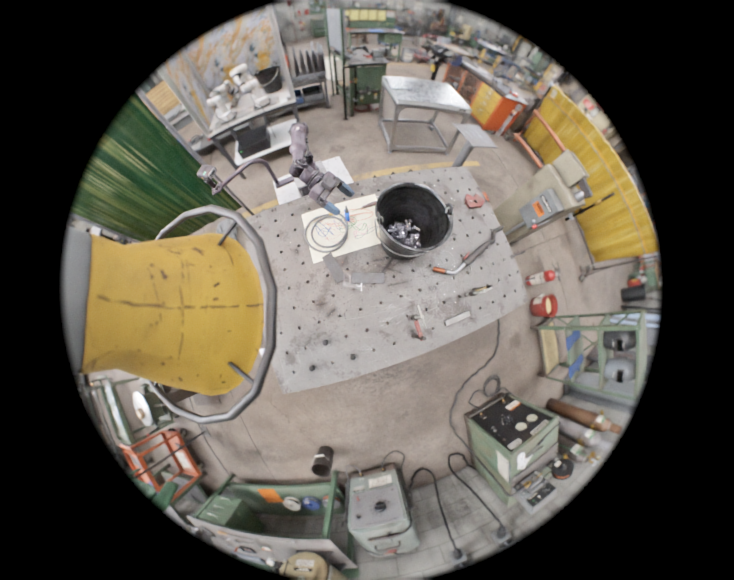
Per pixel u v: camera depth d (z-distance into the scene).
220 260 0.215
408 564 0.433
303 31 3.171
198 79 0.746
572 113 0.858
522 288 0.864
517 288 0.863
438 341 0.817
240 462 1.370
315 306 0.837
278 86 1.160
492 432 1.079
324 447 1.428
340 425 1.510
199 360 0.167
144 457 1.153
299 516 1.127
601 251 1.389
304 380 0.782
